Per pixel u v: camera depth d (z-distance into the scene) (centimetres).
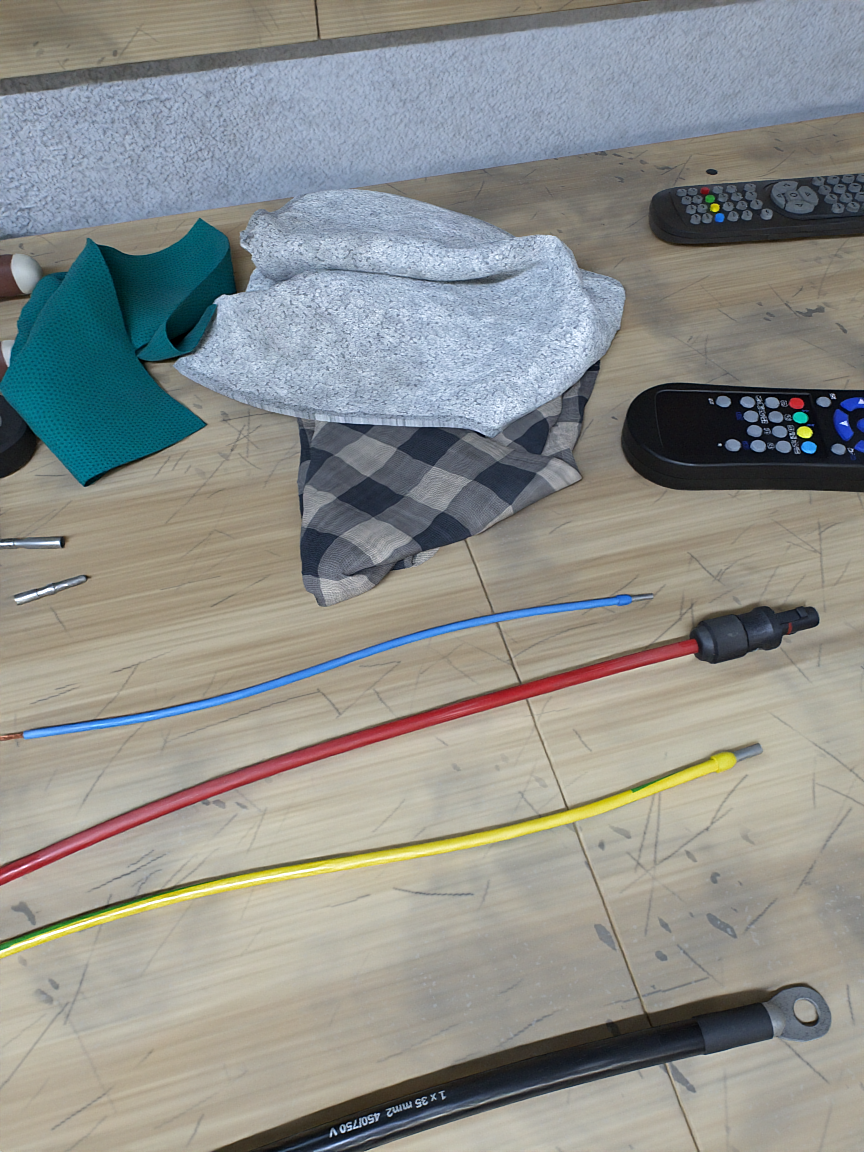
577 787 34.2
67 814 33.7
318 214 52.0
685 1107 27.7
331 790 34.2
